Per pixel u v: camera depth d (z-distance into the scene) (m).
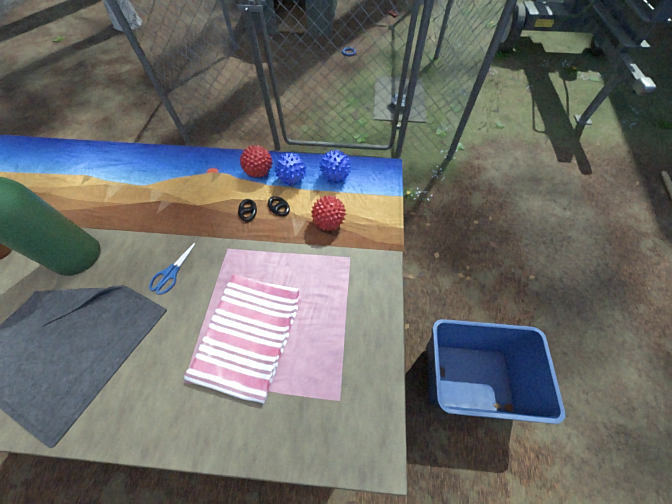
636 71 2.118
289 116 2.631
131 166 0.887
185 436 0.544
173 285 0.691
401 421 0.555
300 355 0.614
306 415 0.560
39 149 0.924
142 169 0.881
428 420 1.454
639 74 2.099
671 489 1.319
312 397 0.575
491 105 2.709
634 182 2.236
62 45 3.248
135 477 1.342
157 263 0.724
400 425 0.552
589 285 1.814
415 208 2.113
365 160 0.899
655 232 2.008
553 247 1.950
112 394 0.579
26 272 0.712
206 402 0.571
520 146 2.435
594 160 2.353
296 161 0.793
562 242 1.969
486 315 1.719
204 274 0.709
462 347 1.616
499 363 1.586
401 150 2.319
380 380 0.591
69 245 0.654
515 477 1.341
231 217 0.792
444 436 1.421
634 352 1.615
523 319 1.707
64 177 0.865
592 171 2.293
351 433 0.546
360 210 0.803
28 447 0.535
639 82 2.042
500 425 1.443
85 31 3.404
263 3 1.583
